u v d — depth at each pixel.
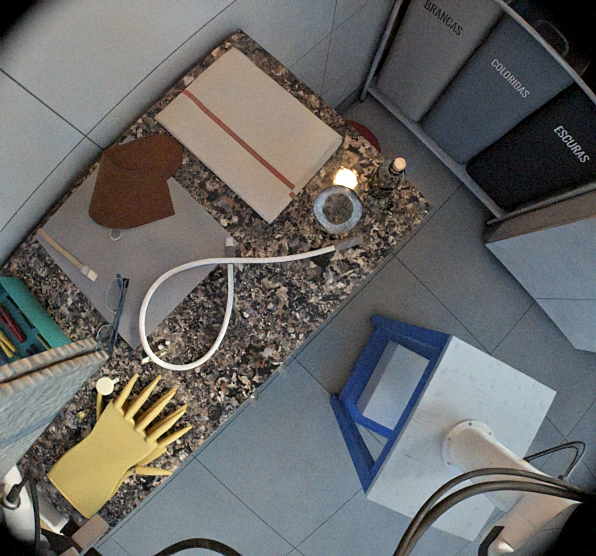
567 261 0.940
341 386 1.342
